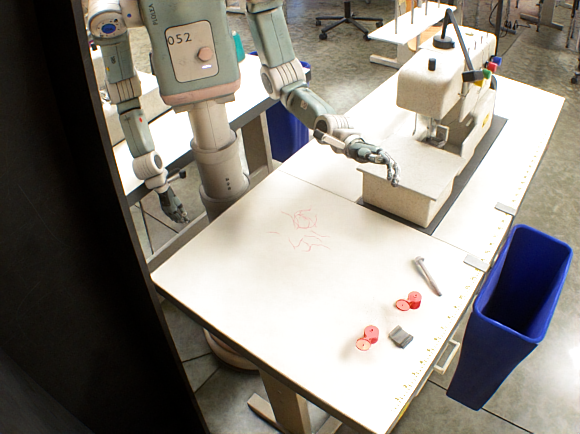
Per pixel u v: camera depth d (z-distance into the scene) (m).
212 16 0.797
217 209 1.144
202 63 0.866
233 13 4.319
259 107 1.325
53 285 0.769
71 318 0.832
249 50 3.518
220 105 0.988
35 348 0.774
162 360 1.011
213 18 0.802
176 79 0.877
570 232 1.831
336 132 0.798
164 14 0.762
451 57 0.866
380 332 0.727
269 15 0.840
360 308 0.766
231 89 0.929
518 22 3.811
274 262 0.858
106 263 0.864
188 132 1.227
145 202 2.210
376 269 0.826
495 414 1.293
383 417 0.618
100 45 0.813
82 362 0.895
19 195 0.650
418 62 0.863
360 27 3.473
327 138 0.770
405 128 0.996
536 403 1.294
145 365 1.080
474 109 0.967
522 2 4.328
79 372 0.896
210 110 0.975
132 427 1.123
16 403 0.389
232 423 1.362
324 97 2.833
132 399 1.083
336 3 4.309
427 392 1.386
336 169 1.051
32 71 0.589
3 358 0.529
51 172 0.688
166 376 1.080
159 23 0.776
